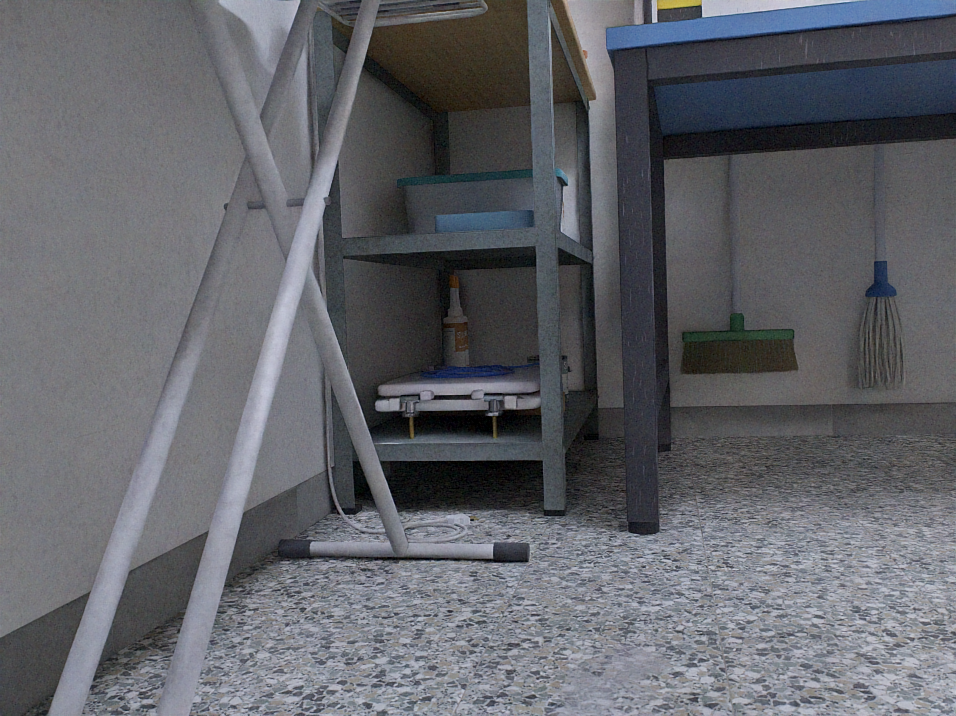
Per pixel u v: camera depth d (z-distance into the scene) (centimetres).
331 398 164.9
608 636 101.0
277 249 148.8
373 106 201.4
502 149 247.8
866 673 88.7
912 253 229.3
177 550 115.0
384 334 205.1
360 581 124.9
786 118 199.7
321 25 160.5
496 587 120.0
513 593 117.7
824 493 168.2
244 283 136.7
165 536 113.4
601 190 243.4
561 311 247.7
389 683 90.6
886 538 136.3
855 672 89.0
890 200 229.5
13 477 87.2
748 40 135.1
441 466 211.9
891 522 145.5
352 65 104.5
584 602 112.7
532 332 249.6
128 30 108.2
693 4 140.0
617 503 166.6
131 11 108.9
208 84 127.3
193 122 122.9
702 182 238.1
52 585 92.3
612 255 244.0
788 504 160.6
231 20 134.7
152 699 89.0
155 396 111.9
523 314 249.8
